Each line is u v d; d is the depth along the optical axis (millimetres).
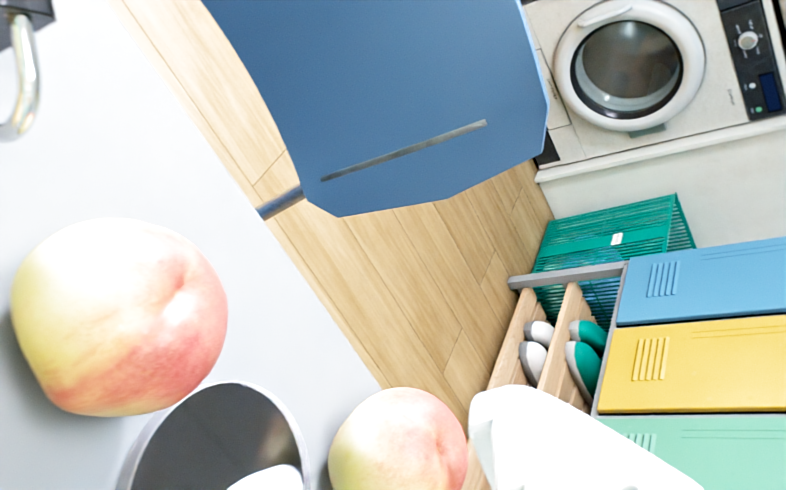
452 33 623
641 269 2052
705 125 2337
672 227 2552
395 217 1868
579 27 2202
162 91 384
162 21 1341
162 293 279
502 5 601
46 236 319
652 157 2427
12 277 304
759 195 2401
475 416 64
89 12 355
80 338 264
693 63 2178
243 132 1465
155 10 1331
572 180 2624
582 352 2072
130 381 268
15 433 296
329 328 463
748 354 1646
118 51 365
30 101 274
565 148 2576
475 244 2205
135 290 270
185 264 290
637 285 2006
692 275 1936
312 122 707
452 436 426
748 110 2252
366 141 697
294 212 1552
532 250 2545
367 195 721
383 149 695
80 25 350
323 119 702
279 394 418
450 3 610
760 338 1667
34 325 268
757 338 1671
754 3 2054
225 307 305
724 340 1710
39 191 320
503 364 2103
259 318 414
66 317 264
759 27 2089
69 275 266
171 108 387
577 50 2298
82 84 346
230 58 1469
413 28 630
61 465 309
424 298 1922
